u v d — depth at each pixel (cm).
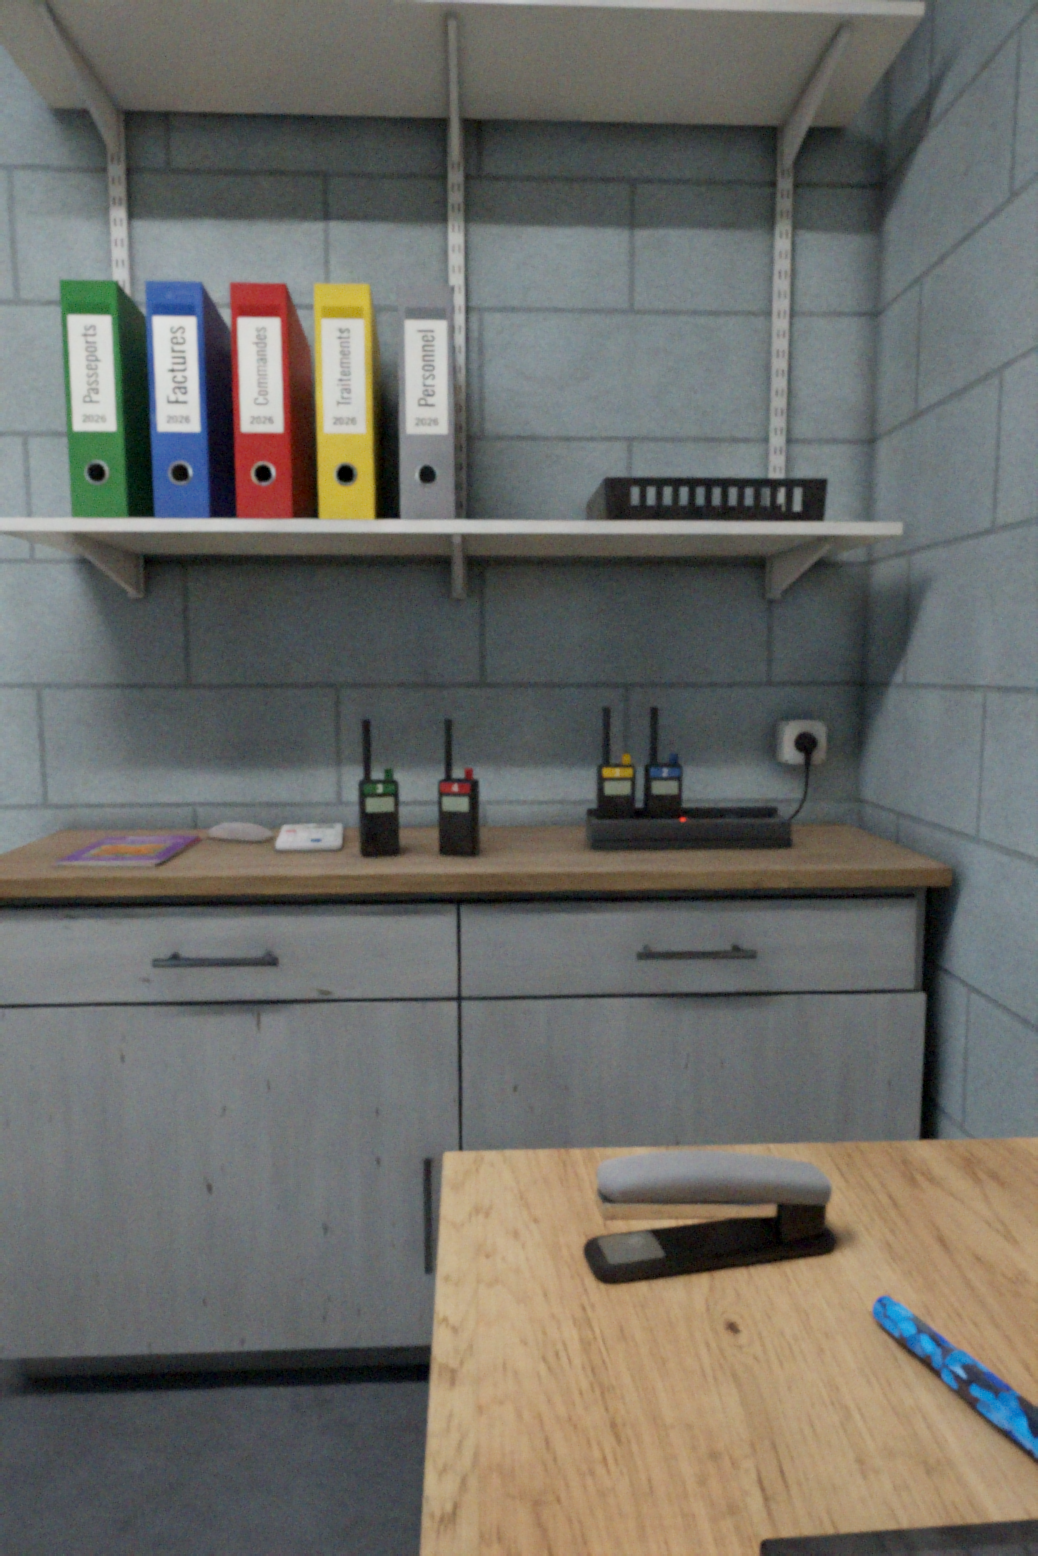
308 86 152.9
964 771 141.0
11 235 162.3
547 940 140.8
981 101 135.1
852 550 174.5
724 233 167.4
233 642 171.4
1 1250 142.2
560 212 165.8
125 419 138.8
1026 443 124.7
